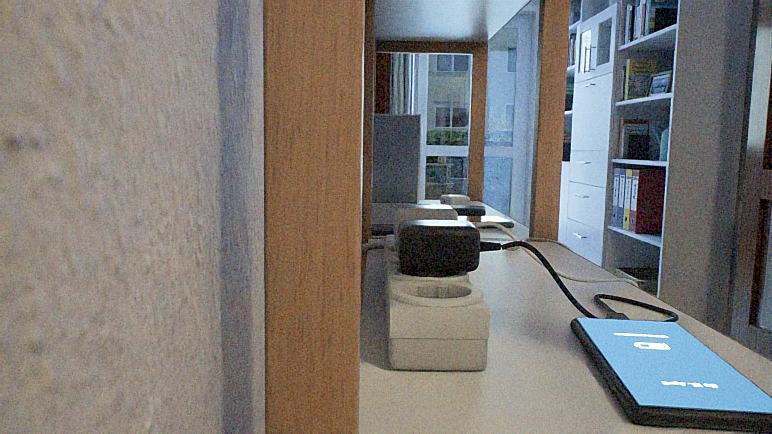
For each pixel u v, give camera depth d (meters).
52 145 0.114
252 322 0.306
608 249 3.435
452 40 1.339
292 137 0.211
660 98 2.813
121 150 0.145
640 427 0.274
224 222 0.246
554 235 0.815
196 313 0.209
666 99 2.861
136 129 0.154
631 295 0.523
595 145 3.578
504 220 0.951
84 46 0.126
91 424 0.132
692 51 2.665
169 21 0.177
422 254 0.391
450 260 0.392
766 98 2.263
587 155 3.711
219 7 0.232
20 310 0.105
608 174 3.396
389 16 1.101
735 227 2.769
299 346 0.220
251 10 0.291
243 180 0.279
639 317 0.454
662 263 2.773
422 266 0.393
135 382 0.156
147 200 0.163
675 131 2.704
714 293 2.792
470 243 0.391
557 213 0.811
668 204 2.742
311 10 0.207
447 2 0.986
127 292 0.150
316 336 0.220
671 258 2.771
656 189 3.061
